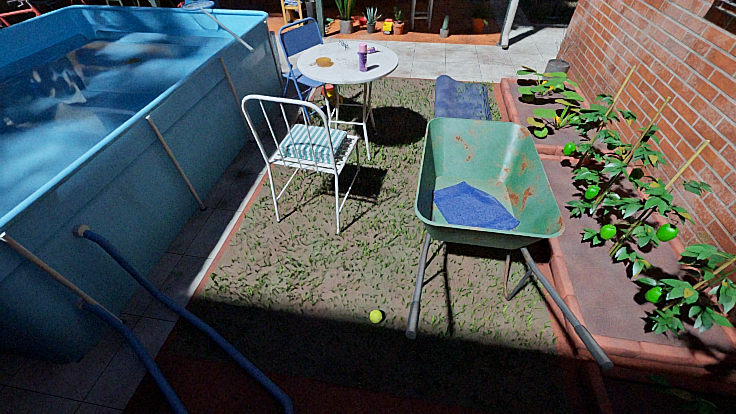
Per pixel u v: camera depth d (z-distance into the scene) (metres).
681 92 2.035
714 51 1.837
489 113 3.039
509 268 1.866
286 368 1.499
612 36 2.849
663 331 1.404
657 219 2.008
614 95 2.725
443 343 1.570
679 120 2.027
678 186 1.979
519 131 1.821
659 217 2.015
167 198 1.961
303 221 2.143
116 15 3.270
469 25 4.944
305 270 1.873
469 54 4.134
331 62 2.194
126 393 1.435
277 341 1.587
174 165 1.996
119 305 1.693
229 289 1.793
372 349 1.554
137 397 1.427
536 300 1.715
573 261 1.820
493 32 4.708
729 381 1.442
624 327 1.551
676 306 1.468
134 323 1.663
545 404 1.384
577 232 1.971
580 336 1.064
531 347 1.552
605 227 1.699
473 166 1.871
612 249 1.829
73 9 3.248
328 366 1.503
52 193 1.339
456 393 1.417
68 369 1.509
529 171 1.668
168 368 1.510
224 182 2.434
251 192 2.352
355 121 3.012
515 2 3.887
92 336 1.561
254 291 1.782
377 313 1.614
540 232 1.461
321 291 1.777
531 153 1.697
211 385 1.457
